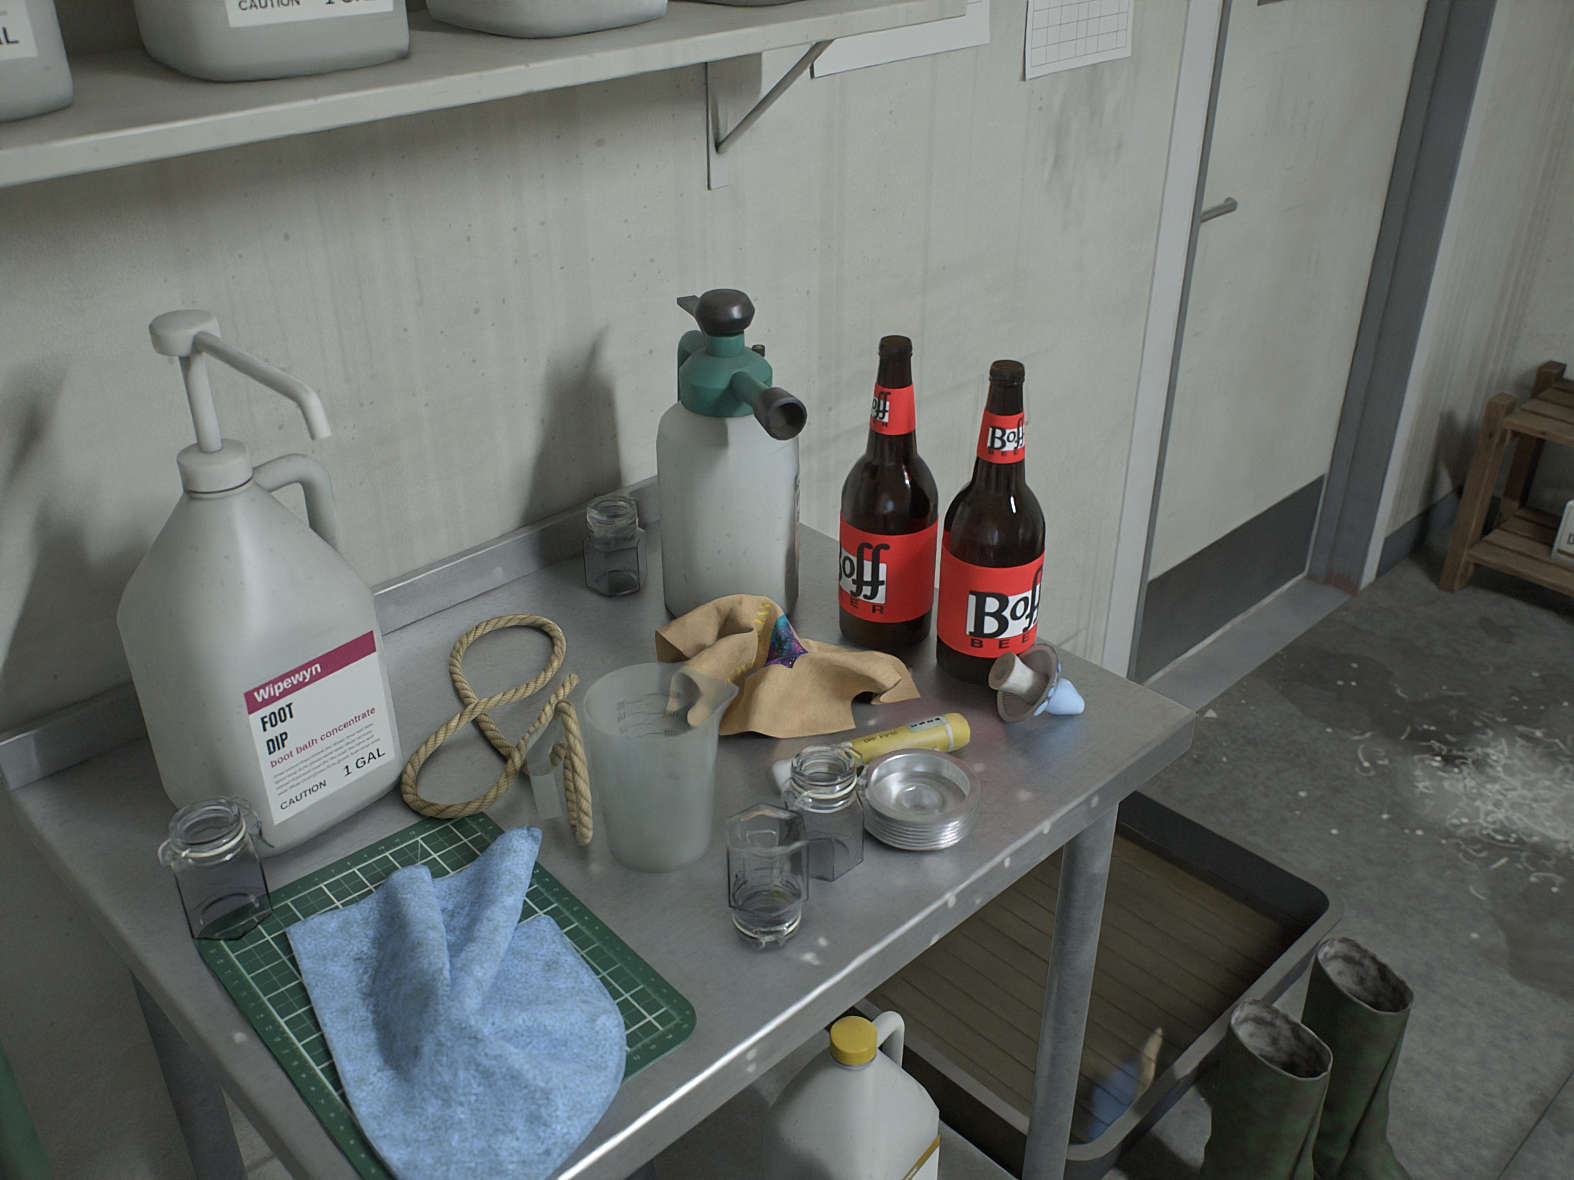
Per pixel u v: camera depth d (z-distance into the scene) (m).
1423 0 2.561
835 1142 1.383
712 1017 0.915
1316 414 2.897
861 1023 1.396
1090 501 2.178
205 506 0.966
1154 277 2.060
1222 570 2.852
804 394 1.631
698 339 1.279
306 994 0.928
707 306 1.198
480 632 1.300
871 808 1.048
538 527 1.393
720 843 1.060
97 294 1.046
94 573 1.122
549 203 1.293
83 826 1.077
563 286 1.338
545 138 1.265
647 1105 0.856
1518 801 2.516
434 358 1.268
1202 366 2.484
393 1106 0.846
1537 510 3.236
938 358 1.781
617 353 1.414
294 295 1.154
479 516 1.368
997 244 1.780
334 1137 0.833
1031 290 1.867
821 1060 1.411
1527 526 3.170
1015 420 1.132
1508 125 2.782
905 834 1.039
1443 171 2.666
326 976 0.936
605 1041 0.884
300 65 0.896
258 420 1.172
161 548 0.983
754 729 1.144
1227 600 2.924
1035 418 1.986
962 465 1.903
